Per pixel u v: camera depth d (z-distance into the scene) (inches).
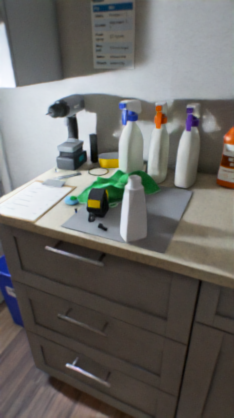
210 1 29.17
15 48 31.20
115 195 30.37
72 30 36.48
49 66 36.88
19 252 33.37
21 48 31.98
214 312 24.56
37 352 43.55
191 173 32.86
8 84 32.52
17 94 44.80
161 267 23.13
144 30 32.99
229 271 21.17
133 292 28.23
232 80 31.64
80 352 37.89
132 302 29.02
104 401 41.79
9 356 52.65
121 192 30.76
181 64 33.03
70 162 38.33
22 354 52.96
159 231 25.73
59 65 38.70
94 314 32.35
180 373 30.74
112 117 39.83
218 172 33.87
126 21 33.27
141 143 35.79
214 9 29.34
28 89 43.50
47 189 33.74
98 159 43.15
